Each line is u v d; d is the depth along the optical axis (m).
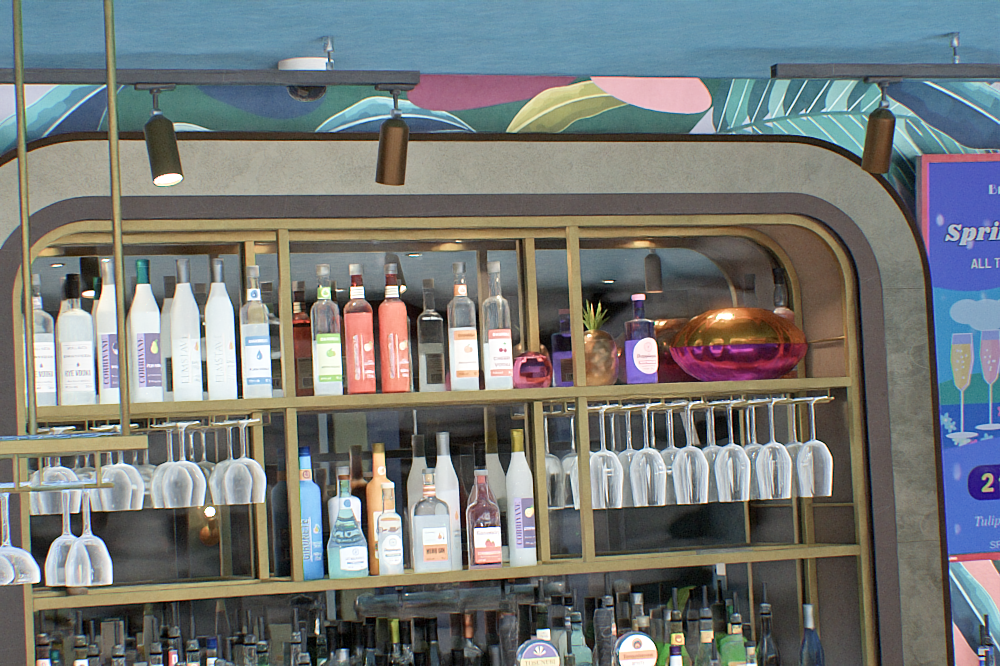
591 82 6.737
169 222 5.941
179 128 6.304
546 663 4.104
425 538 6.195
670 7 4.855
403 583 6.097
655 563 6.350
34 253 5.816
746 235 6.835
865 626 6.562
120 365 3.552
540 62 5.436
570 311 6.332
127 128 6.254
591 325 6.436
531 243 6.598
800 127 6.965
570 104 6.709
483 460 6.429
